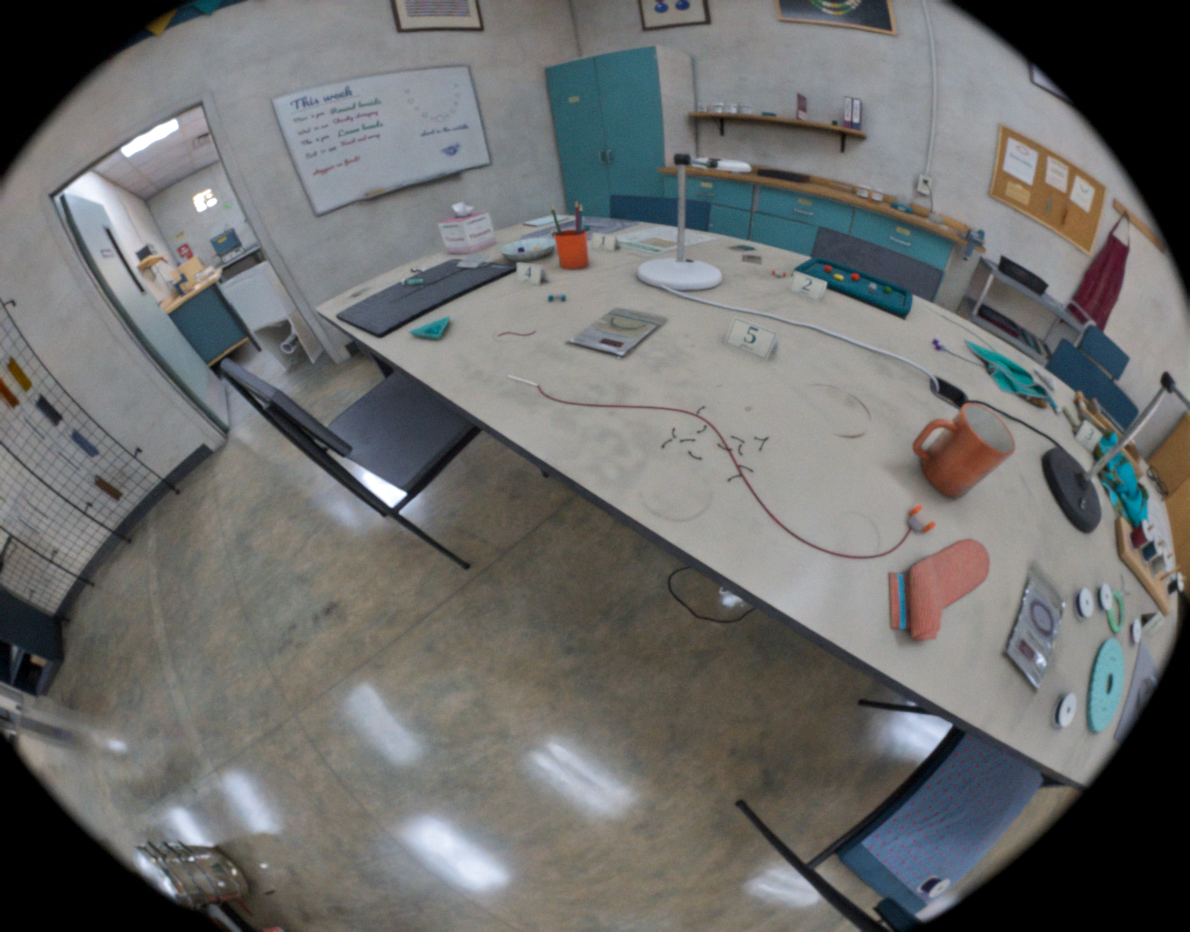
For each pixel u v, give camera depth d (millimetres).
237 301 1625
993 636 166
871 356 451
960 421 242
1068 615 126
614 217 1209
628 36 1127
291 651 883
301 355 2286
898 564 248
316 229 1442
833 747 550
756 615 859
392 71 959
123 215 1173
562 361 500
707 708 712
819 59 687
